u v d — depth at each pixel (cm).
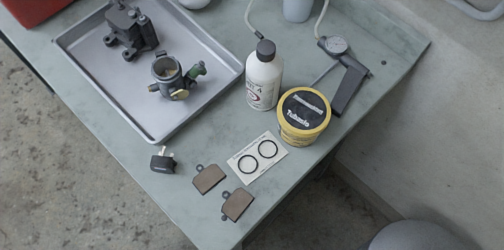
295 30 86.2
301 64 82.6
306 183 141.8
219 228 68.2
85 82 80.0
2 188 157.9
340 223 153.9
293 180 72.0
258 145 74.1
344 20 87.5
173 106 77.7
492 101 75.7
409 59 82.3
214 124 76.5
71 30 81.1
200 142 74.9
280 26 86.7
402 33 78.8
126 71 80.9
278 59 66.1
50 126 169.5
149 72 80.9
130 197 157.1
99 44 83.6
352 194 158.8
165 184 71.4
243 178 71.7
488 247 112.7
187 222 68.6
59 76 80.5
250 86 70.3
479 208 103.0
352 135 127.6
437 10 71.0
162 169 69.4
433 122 93.2
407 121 100.5
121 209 155.0
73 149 165.2
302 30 86.3
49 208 154.9
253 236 133.8
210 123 76.6
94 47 83.3
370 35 85.9
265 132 75.6
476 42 69.4
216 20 87.1
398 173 122.5
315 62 82.8
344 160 145.8
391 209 145.1
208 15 87.6
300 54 83.6
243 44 84.5
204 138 75.3
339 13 88.3
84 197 156.9
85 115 77.0
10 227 151.6
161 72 75.5
